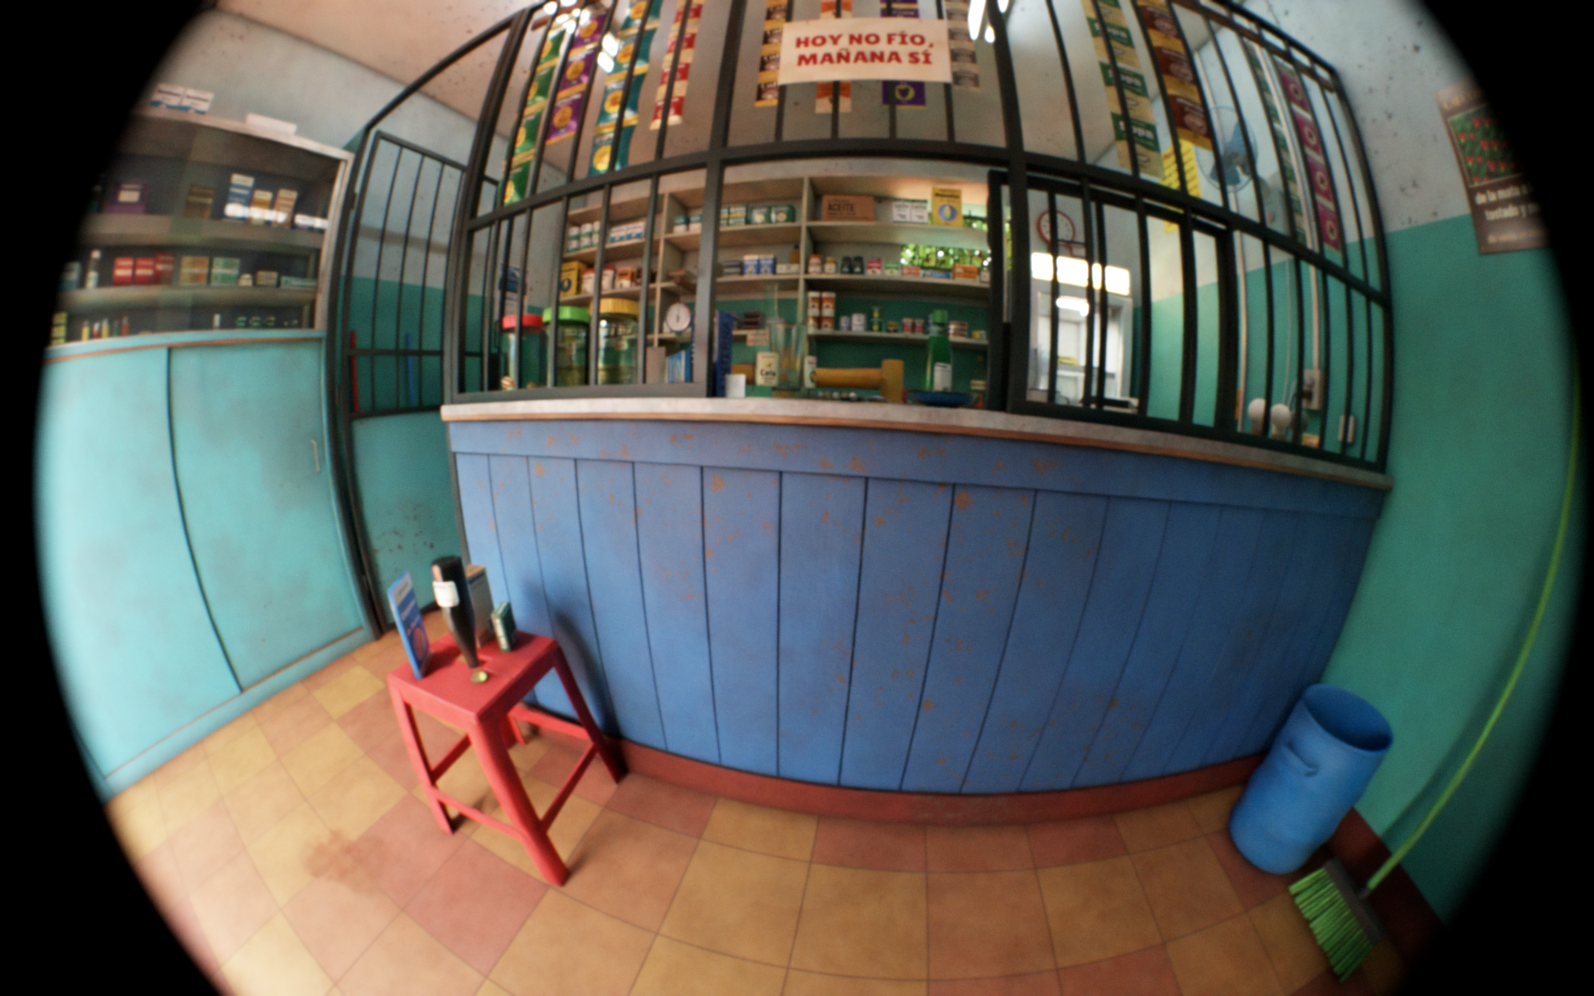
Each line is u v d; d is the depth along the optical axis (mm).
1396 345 349
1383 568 409
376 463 1114
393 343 1344
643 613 771
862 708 736
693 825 753
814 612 709
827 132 2006
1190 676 616
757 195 2280
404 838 465
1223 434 526
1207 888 399
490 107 600
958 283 2041
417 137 1072
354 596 1035
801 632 721
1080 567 618
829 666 727
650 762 856
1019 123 485
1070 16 806
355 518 1021
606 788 812
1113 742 672
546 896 489
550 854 531
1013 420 563
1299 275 422
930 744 733
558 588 800
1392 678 310
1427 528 283
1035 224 2118
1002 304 589
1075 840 655
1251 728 607
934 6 948
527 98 600
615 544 749
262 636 601
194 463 378
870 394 2514
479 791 683
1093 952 376
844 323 2278
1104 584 617
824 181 2083
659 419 671
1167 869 494
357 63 545
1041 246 2144
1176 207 478
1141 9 378
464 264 695
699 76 1449
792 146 555
